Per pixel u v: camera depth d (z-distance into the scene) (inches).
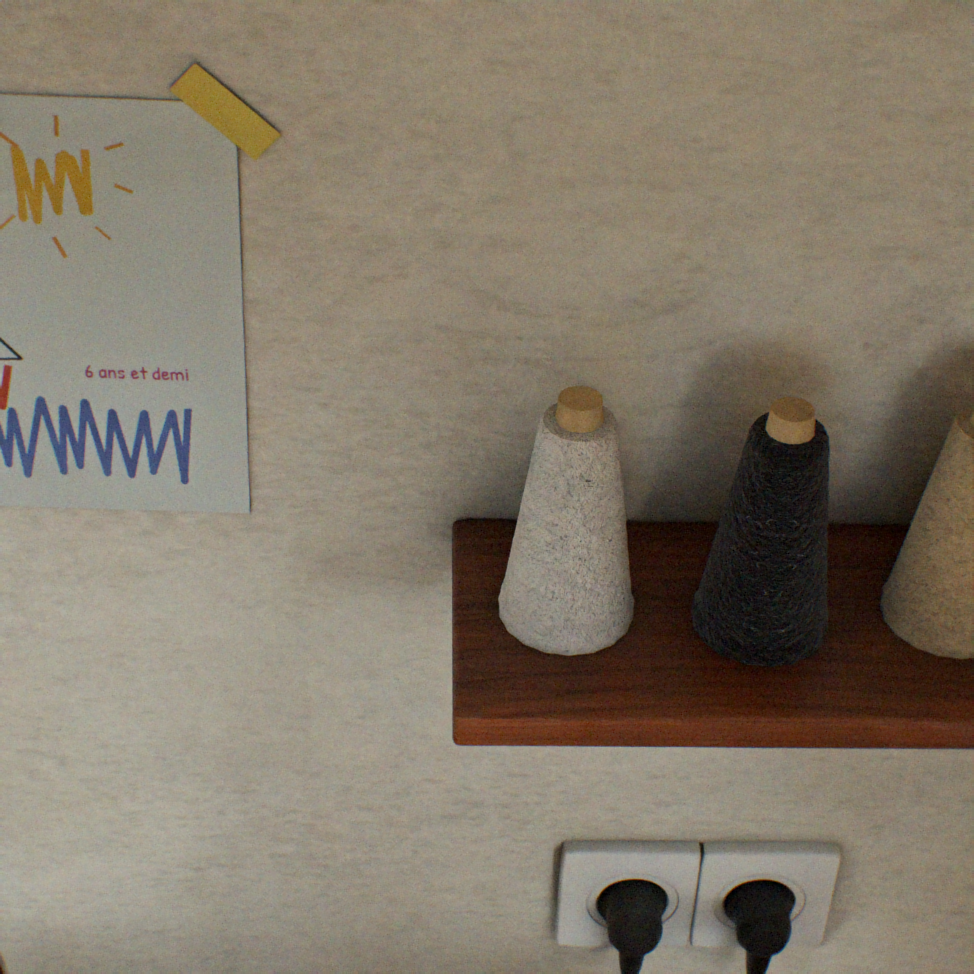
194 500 33.23
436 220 29.74
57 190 29.23
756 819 38.97
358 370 31.56
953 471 29.44
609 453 28.97
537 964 41.96
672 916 40.33
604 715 29.66
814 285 30.63
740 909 39.47
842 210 29.74
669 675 30.43
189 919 40.76
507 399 31.99
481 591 31.98
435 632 35.43
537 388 31.86
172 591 34.67
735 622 30.41
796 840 39.41
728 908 39.90
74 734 37.04
